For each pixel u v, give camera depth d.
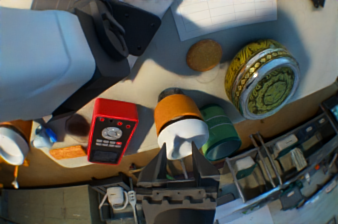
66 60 0.075
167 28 0.260
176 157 0.312
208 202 0.154
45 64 0.062
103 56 0.110
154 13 0.219
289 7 0.242
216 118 0.382
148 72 0.317
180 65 0.321
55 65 0.068
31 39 0.056
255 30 0.285
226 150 0.413
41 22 0.063
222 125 0.368
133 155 1.961
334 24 0.266
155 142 0.490
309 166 1.697
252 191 2.281
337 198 1.535
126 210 2.441
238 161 2.172
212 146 0.351
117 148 0.395
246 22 0.268
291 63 0.249
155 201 0.160
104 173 2.183
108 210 2.405
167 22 0.251
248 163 2.112
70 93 0.099
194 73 0.341
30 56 0.054
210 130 0.344
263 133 2.361
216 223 2.046
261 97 0.306
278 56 0.243
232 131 0.360
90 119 0.370
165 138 0.278
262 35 0.295
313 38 0.309
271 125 2.246
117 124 0.333
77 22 0.091
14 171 1.800
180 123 0.274
